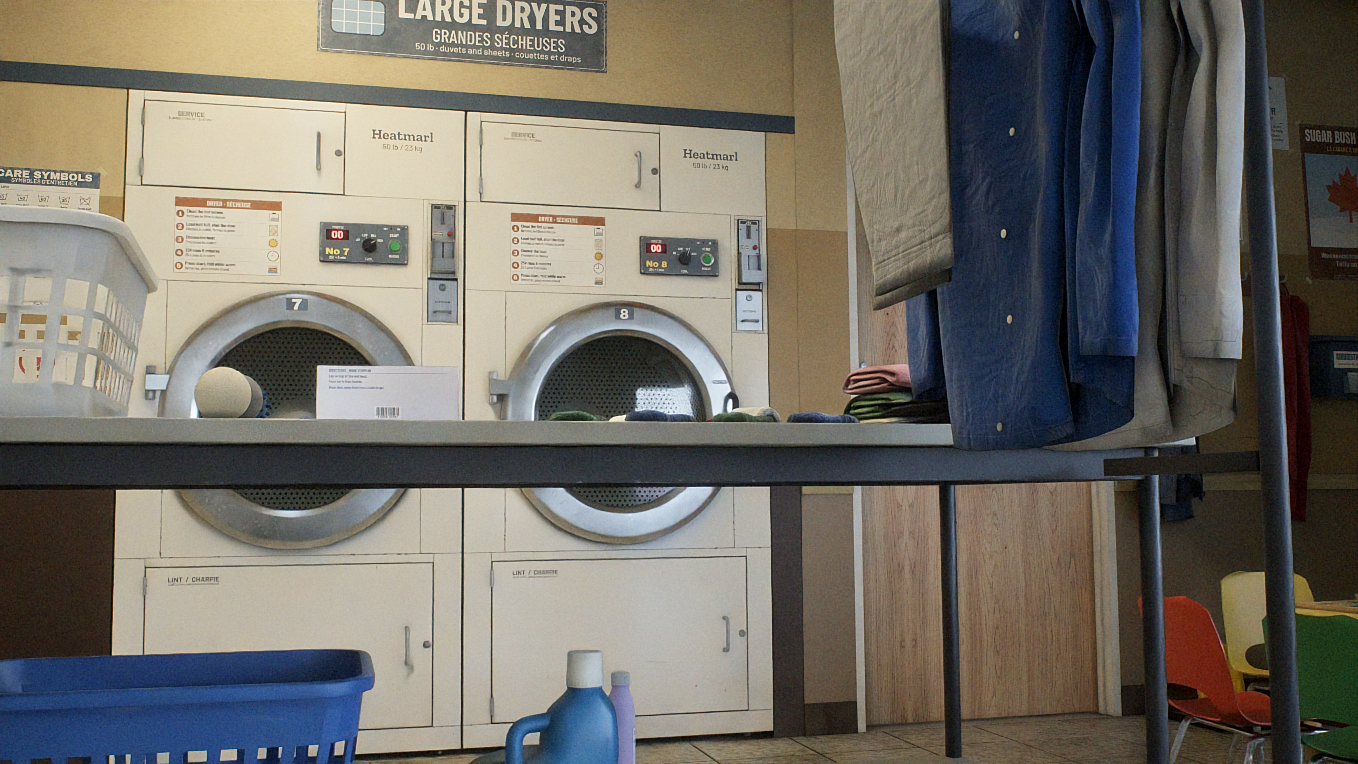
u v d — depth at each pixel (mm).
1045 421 1342
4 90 3606
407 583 3770
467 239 3909
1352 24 4867
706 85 4168
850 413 2471
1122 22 1235
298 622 3680
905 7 1369
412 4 3938
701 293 4089
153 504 3610
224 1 3794
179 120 3716
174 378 3615
